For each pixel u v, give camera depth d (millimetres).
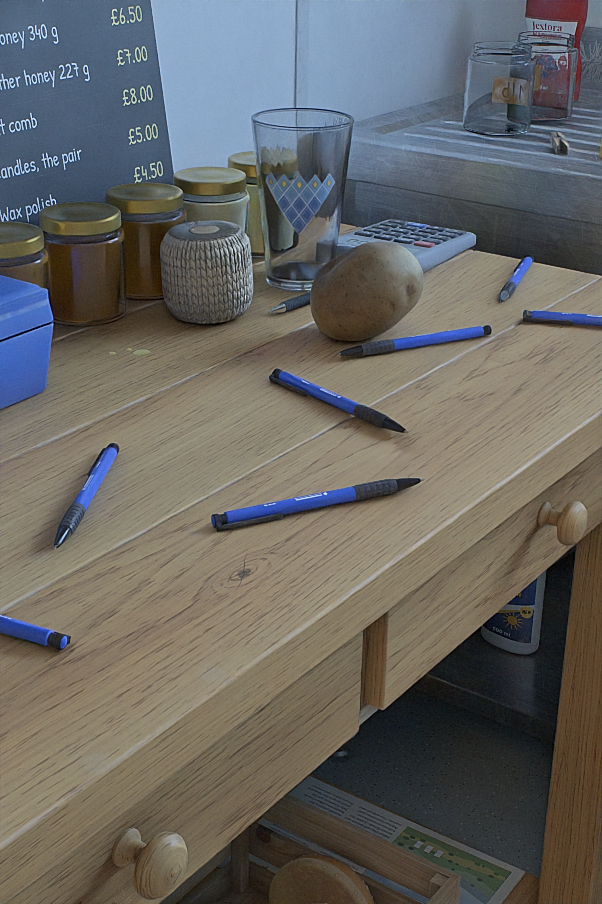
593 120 1696
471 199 1486
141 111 1289
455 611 972
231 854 1492
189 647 711
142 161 1298
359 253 1098
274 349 1111
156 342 1121
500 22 1876
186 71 1382
